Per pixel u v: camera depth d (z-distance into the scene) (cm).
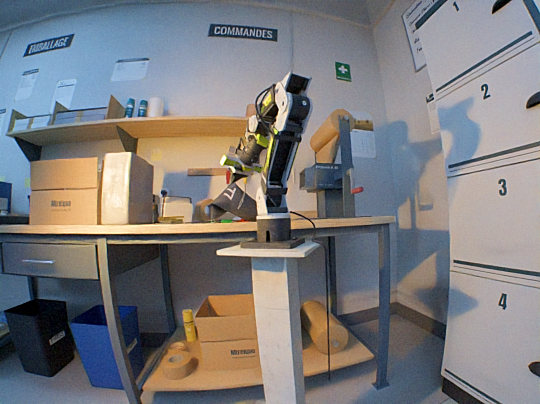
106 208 66.6
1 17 72.2
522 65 47.7
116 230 62.1
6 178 89.0
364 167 178.0
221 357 87.3
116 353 59.4
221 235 77.0
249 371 87.4
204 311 102.9
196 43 143.0
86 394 62.4
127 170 70.2
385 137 186.9
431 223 144.6
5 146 88.5
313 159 165.3
